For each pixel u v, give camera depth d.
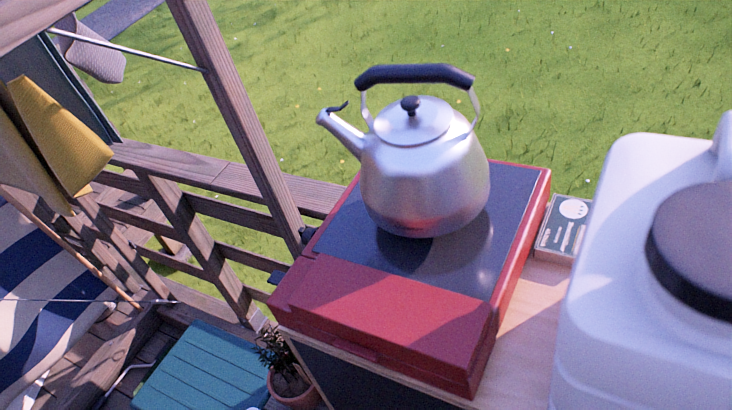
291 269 0.682
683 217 0.325
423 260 0.639
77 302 2.055
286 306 0.641
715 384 0.318
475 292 0.590
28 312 1.907
